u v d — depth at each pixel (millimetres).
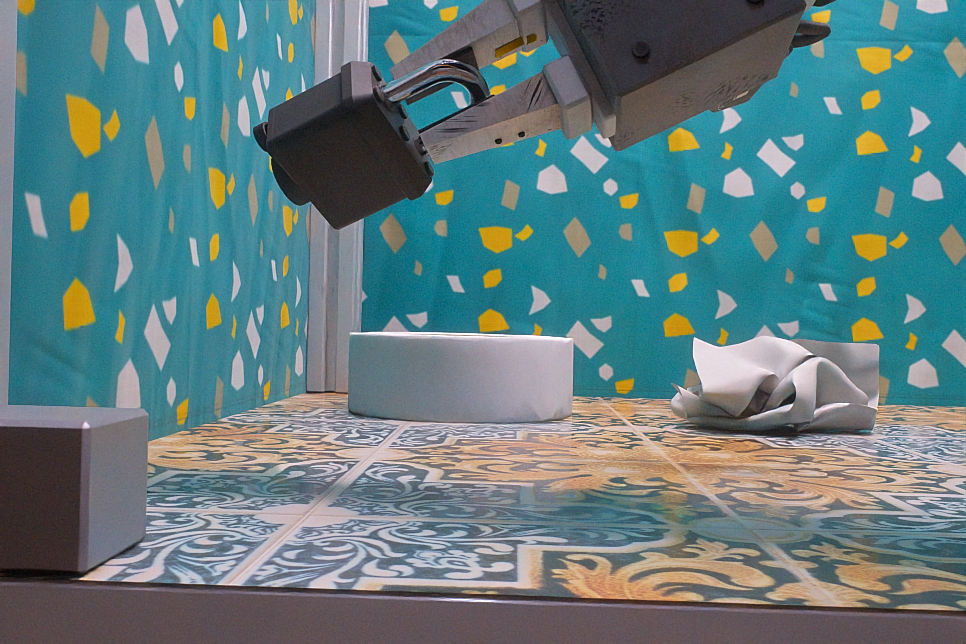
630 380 799
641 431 537
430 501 309
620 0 319
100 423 216
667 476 374
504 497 320
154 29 436
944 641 200
